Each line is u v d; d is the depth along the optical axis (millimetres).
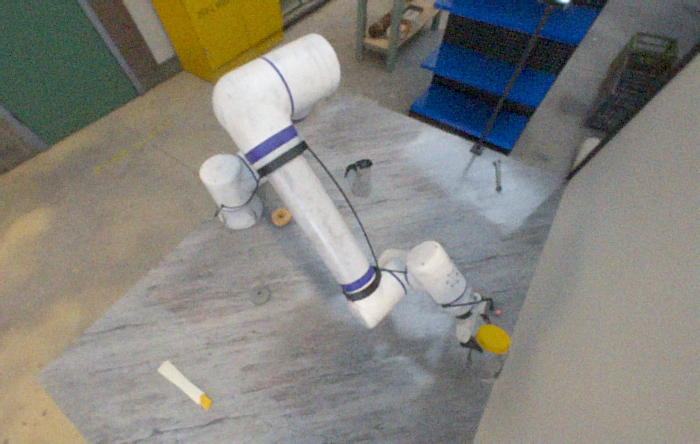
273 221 1291
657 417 418
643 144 892
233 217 1244
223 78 568
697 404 380
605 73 2994
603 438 480
